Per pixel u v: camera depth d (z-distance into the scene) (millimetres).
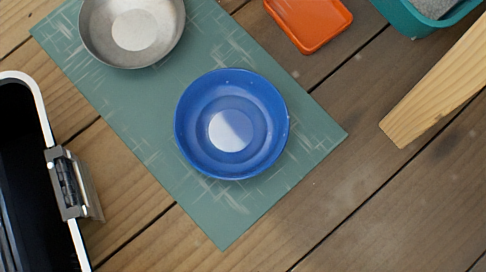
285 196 741
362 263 717
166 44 781
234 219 731
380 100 774
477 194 738
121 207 739
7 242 536
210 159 737
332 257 720
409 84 780
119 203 740
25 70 790
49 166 594
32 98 656
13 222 569
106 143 761
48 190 737
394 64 788
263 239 727
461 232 725
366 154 755
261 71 783
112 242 727
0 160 598
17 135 748
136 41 790
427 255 718
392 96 776
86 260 567
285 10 807
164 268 718
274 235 728
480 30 450
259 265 718
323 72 786
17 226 580
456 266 714
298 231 729
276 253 722
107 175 750
